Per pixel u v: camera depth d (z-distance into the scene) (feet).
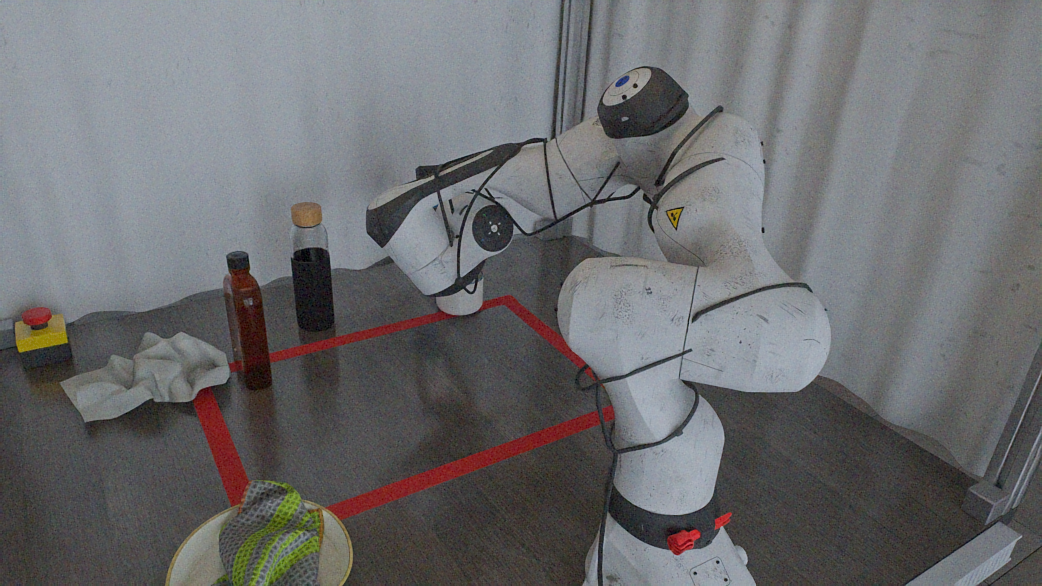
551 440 3.539
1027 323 3.148
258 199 4.616
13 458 3.229
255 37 4.247
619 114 2.914
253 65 4.303
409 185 3.555
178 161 4.298
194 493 3.098
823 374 4.176
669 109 2.855
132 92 3.971
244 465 3.270
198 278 4.657
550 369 4.101
